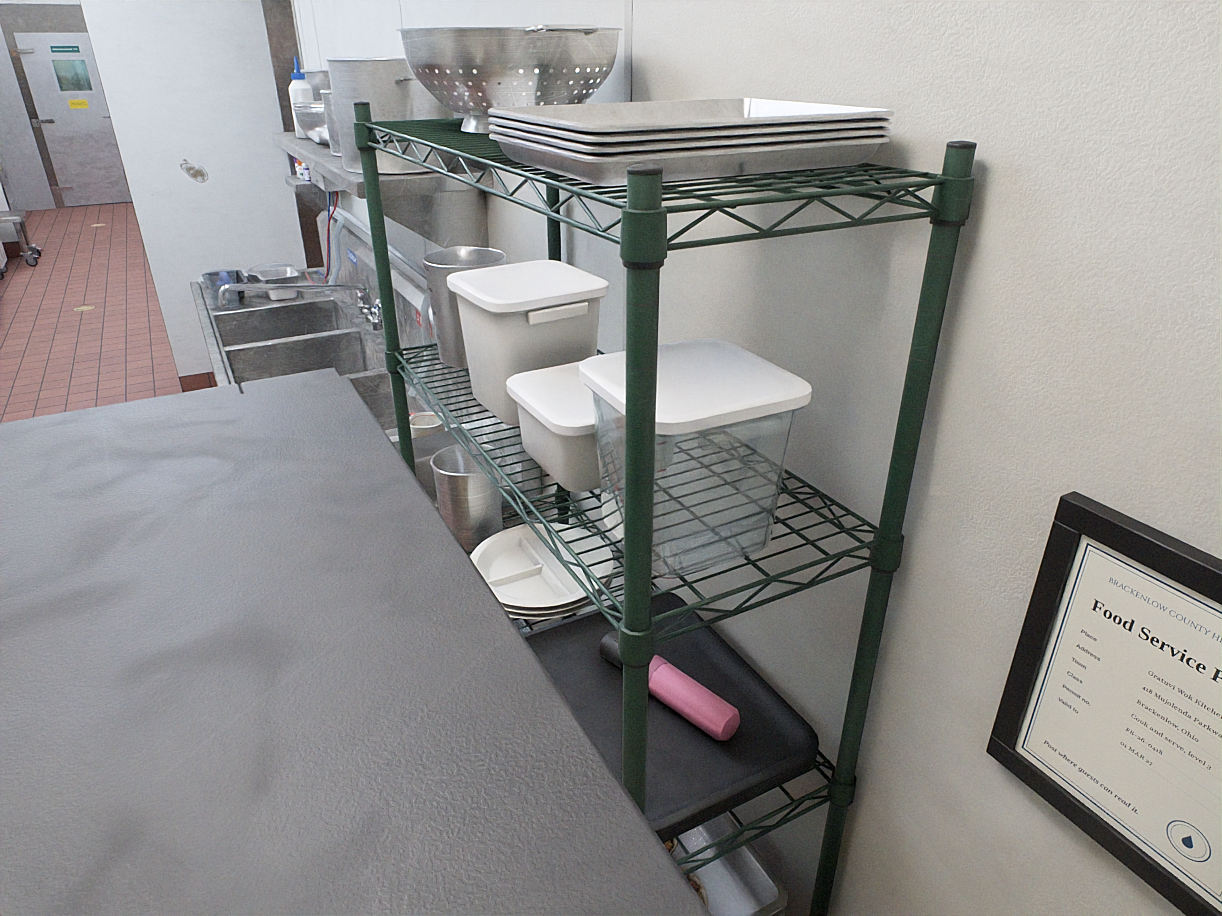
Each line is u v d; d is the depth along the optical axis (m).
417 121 1.276
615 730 1.105
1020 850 0.850
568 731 0.162
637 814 0.145
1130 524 0.654
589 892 0.131
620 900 0.130
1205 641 0.620
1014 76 0.672
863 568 0.973
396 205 1.749
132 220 9.557
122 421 0.298
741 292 1.068
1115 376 0.652
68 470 0.264
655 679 1.132
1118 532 0.657
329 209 3.292
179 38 3.957
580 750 0.158
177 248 4.318
